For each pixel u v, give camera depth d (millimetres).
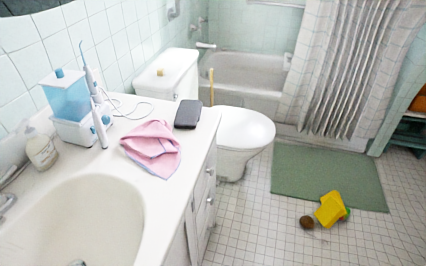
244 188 1582
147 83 1121
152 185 611
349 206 1461
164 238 506
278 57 2235
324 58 1405
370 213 1420
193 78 1436
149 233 514
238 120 1436
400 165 1720
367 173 1662
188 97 1410
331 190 1560
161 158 671
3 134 602
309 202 1501
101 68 956
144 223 537
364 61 1353
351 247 1260
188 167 656
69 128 664
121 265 573
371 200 1486
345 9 1216
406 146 1880
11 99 605
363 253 1230
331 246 1274
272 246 1289
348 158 1779
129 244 610
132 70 1174
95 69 894
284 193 1546
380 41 1252
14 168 559
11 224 521
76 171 643
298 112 1760
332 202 1336
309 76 1566
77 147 714
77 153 695
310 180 1625
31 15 618
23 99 639
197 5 1888
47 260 573
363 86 1438
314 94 1614
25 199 566
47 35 675
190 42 1886
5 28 571
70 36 765
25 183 604
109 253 602
